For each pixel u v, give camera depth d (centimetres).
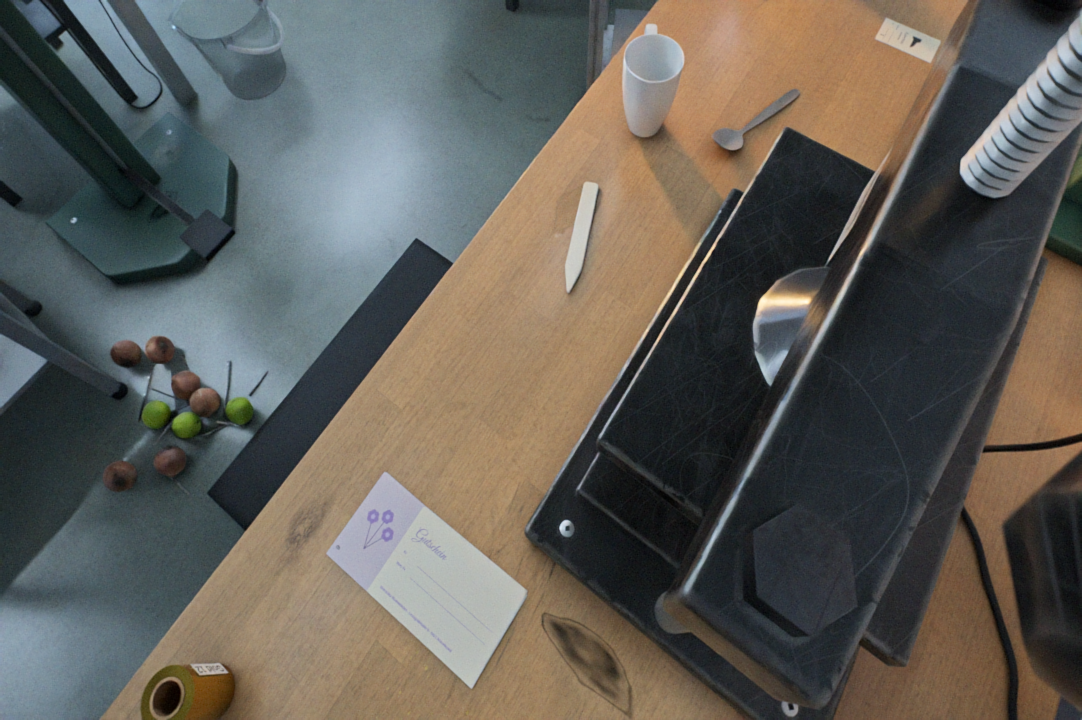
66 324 173.7
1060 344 69.1
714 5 93.1
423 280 174.9
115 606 143.0
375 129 199.0
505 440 66.9
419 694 57.3
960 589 59.4
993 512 62.1
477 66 208.7
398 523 63.5
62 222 181.9
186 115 204.3
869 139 81.8
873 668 56.9
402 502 64.4
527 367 70.3
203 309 174.2
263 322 171.8
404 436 67.5
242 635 59.9
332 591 61.3
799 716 53.0
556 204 79.3
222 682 56.1
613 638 58.7
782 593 25.2
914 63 86.9
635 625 57.0
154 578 145.2
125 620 141.6
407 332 72.6
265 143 198.2
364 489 65.3
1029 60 35.0
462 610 60.0
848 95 85.0
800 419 28.3
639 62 79.7
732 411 45.8
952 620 58.3
